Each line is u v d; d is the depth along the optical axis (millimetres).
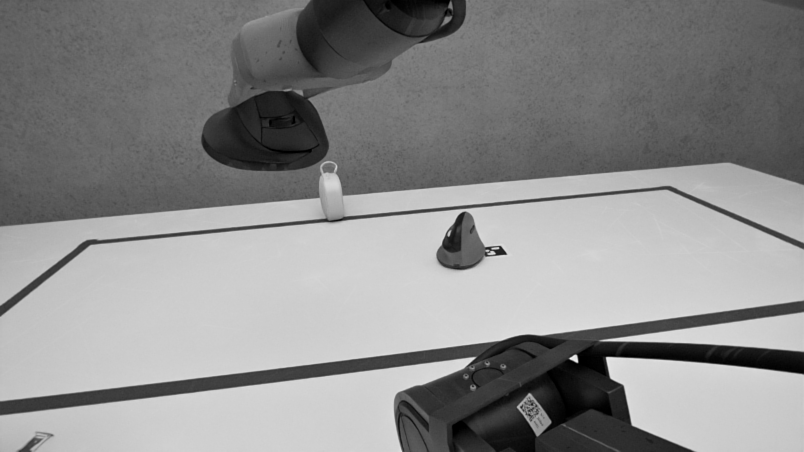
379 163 1159
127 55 993
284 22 267
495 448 202
